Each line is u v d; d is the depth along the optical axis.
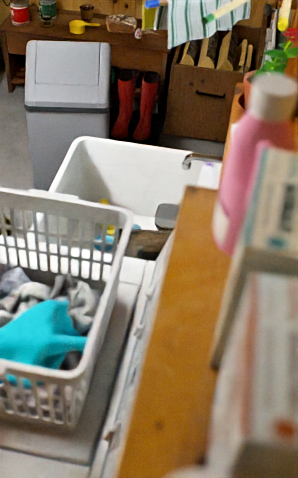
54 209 1.301
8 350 1.191
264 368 0.473
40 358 1.215
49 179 2.866
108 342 1.378
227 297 0.673
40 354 1.187
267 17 3.308
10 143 3.359
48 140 2.689
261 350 0.486
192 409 0.697
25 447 1.187
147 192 2.135
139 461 0.648
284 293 0.530
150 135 3.444
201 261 0.865
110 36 3.377
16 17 3.380
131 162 2.054
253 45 3.542
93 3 3.577
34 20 3.480
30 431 1.212
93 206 1.274
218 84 3.142
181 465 0.647
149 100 3.350
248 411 0.446
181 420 0.686
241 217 0.809
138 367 1.199
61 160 2.778
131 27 3.375
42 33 3.367
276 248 0.569
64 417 1.139
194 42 3.299
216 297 0.819
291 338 0.495
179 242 0.890
